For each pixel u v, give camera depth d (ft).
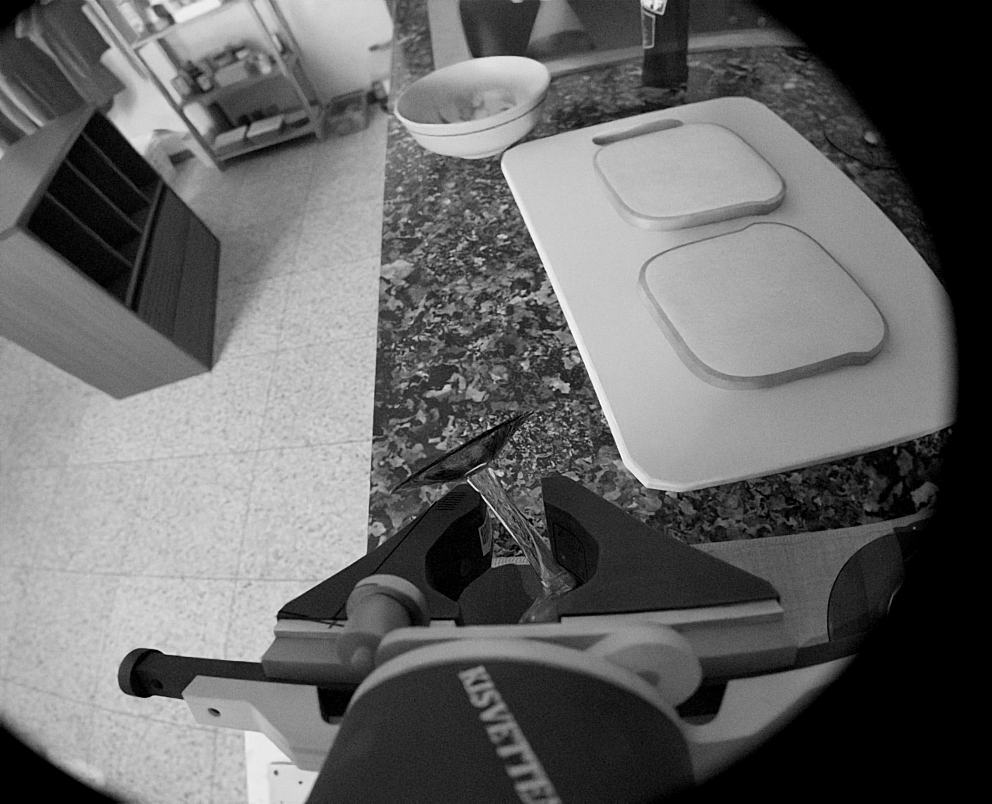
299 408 4.724
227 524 4.245
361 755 0.176
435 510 0.501
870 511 0.595
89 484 5.026
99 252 4.395
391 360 1.008
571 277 0.938
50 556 4.647
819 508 0.624
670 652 0.205
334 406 4.609
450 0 2.105
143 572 4.223
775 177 0.873
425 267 1.130
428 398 0.929
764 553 0.616
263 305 5.753
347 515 3.955
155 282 4.934
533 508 0.758
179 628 3.821
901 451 0.618
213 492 4.481
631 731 0.170
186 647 3.711
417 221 1.231
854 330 0.668
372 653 0.268
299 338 5.261
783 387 0.698
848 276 0.717
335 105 7.695
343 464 4.230
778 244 0.791
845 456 0.633
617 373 0.799
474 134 1.132
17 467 5.564
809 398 0.676
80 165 4.745
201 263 6.042
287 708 0.278
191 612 3.873
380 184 6.419
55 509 4.982
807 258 0.759
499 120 1.096
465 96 1.366
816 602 0.557
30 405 6.161
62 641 4.055
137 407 5.450
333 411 4.580
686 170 0.953
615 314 0.862
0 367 6.972
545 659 0.206
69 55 5.593
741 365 0.700
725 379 0.701
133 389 5.439
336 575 0.399
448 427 0.882
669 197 0.925
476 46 2.260
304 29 6.722
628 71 1.353
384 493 0.849
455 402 0.906
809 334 0.690
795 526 0.624
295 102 7.873
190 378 5.438
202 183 8.102
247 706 0.290
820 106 1.049
